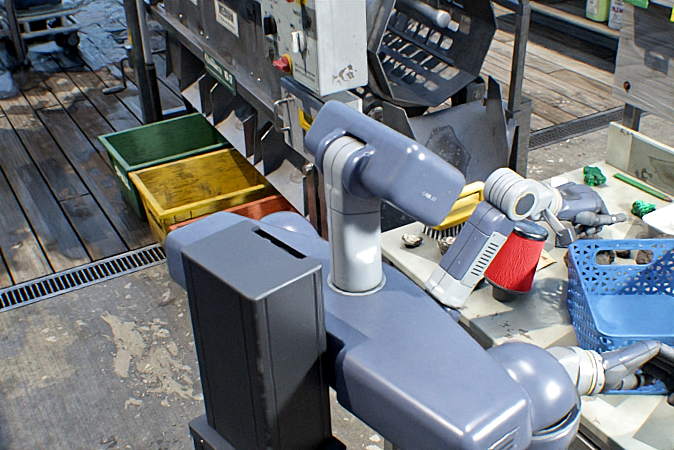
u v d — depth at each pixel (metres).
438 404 0.824
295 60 2.081
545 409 0.886
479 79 2.716
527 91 4.688
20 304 3.093
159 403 2.608
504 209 1.345
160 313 3.013
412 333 0.921
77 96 4.863
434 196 0.902
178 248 1.106
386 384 0.857
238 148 3.261
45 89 4.971
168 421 2.538
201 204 3.133
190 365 2.759
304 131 2.230
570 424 0.904
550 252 1.659
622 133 1.909
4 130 4.474
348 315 0.953
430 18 2.408
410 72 2.772
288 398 0.905
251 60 2.968
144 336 2.901
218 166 3.524
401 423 0.847
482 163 2.637
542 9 5.087
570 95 4.616
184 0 3.420
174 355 2.806
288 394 0.902
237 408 0.937
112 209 3.688
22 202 3.772
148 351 2.829
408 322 0.938
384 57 3.044
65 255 3.373
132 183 3.480
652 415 1.265
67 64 5.344
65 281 3.280
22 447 2.468
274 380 0.880
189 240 1.107
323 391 0.941
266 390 0.877
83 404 2.617
